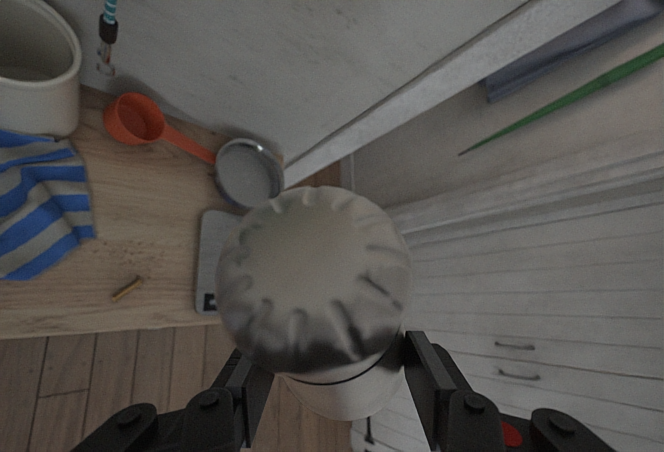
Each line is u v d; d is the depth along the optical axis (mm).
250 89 506
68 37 359
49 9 343
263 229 57
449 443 64
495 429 68
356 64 457
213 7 363
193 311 536
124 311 468
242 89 506
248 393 87
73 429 992
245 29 393
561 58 1093
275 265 53
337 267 51
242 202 634
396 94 513
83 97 481
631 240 951
